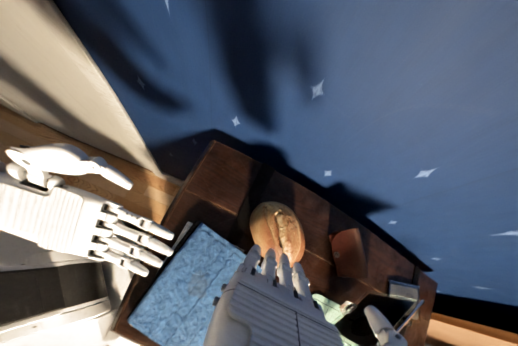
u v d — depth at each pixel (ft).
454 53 0.413
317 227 1.116
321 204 1.138
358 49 0.447
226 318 0.206
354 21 0.415
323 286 1.092
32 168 0.319
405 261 1.276
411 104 0.503
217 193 1.009
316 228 1.114
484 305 1.644
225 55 0.600
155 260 0.565
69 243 0.431
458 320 1.569
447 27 0.392
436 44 0.409
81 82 1.080
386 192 0.940
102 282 1.226
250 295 0.243
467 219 0.799
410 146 0.618
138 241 0.556
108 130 1.652
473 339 1.627
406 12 0.389
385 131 0.616
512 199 0.654
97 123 1.575
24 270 0.766
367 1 0.392
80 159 0.335
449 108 0.484
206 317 0.876
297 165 1.147
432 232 1.010
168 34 0.606
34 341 1.064
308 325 0.238
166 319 0.839
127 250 0.548
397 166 0.736
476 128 0.505
